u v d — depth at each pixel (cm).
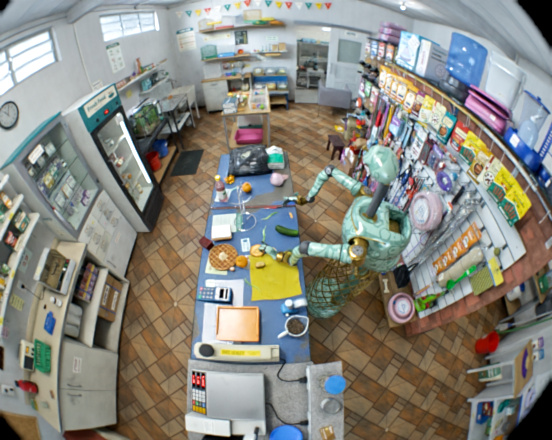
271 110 452.3
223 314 98.0
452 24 137.9
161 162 319.7
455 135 83.0
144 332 168.4
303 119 418.9
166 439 93.9
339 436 44.7
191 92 373.3
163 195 289.3
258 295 107.8
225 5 279.2
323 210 260.3
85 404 70.0
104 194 174.5
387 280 168.0
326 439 44.6
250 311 98.9
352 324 171.2
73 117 111.4
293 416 64.9
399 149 166.0
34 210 99.3
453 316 97.2
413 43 92.0
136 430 93.5
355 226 84.8
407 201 158.7
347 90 375.9
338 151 340.9
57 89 106.0
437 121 97.5
